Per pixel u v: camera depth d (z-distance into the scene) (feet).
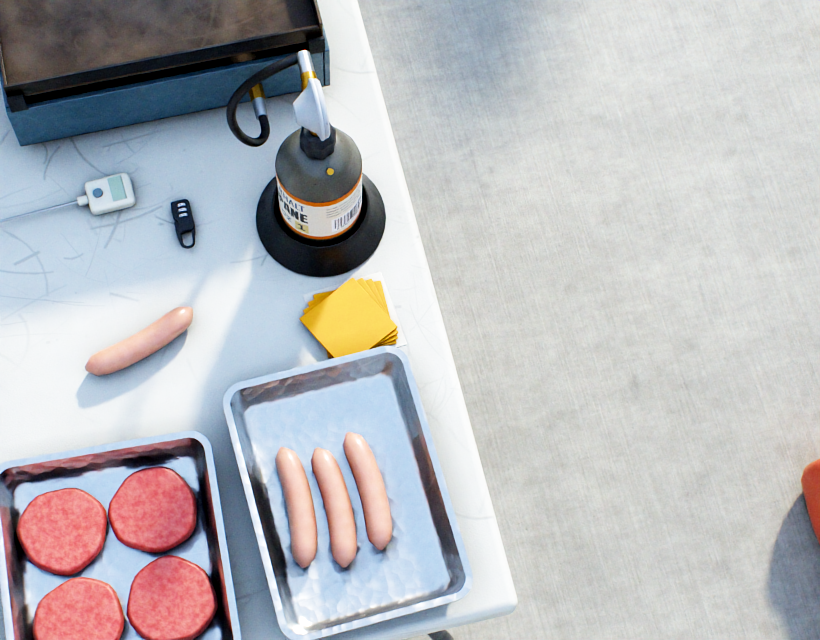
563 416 9.002
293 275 6.612
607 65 9.745
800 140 9.625
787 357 9.166
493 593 6.208
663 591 8.696
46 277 6.570
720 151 9.582
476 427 8.962
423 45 9.745
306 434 6.382
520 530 8.778
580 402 9.032
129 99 6.530
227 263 6.619
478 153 9.520
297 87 6.767
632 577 8.715
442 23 9.800
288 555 6.220
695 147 9.584
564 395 9.043
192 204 6.700
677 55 9.786
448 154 9.511
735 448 8.976
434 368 6.501
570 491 8.861
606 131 9.598
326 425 6.397
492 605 6.194
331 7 7.032
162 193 6.712
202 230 6.663
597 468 8.910
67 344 6.479
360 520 6.276
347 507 6.194
